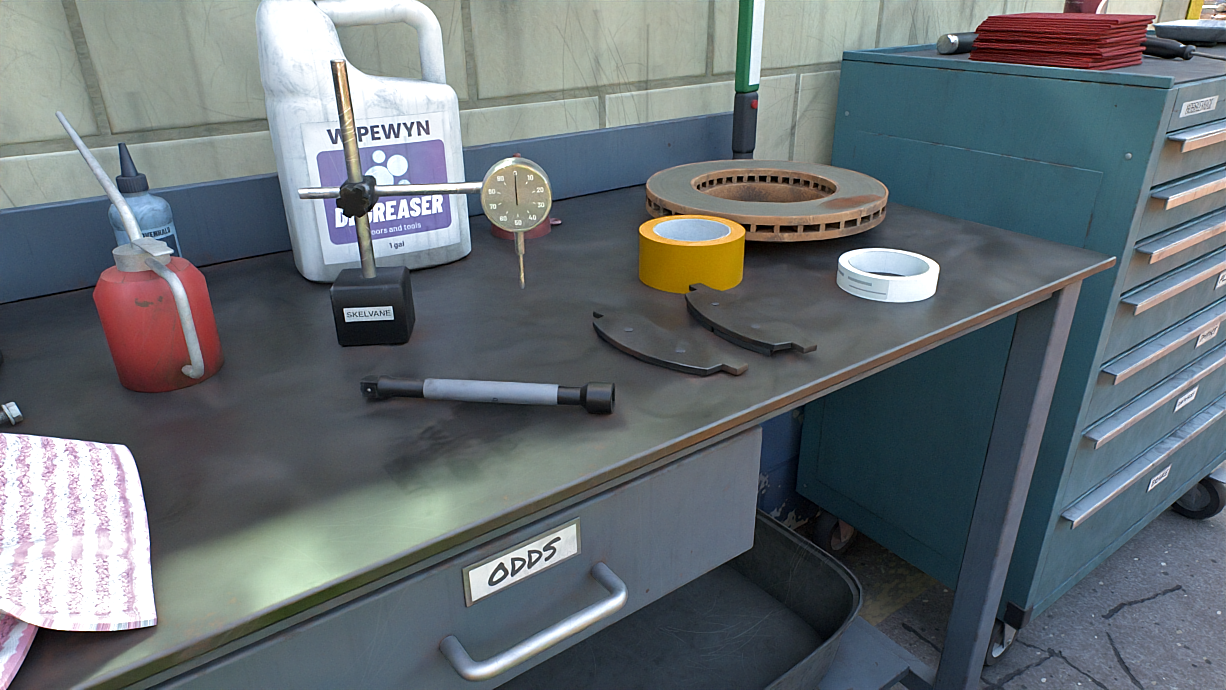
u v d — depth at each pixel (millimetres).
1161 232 1125
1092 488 1317
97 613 378
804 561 1255
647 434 544
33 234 768
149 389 602
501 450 527
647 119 1182
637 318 707
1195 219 1182
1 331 714
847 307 748
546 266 862
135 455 525
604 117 1137
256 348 676
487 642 539
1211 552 1742
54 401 594
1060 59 1114
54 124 765
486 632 535
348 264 809
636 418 564
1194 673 1442
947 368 1309
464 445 533
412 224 826
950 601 1613
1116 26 1072
